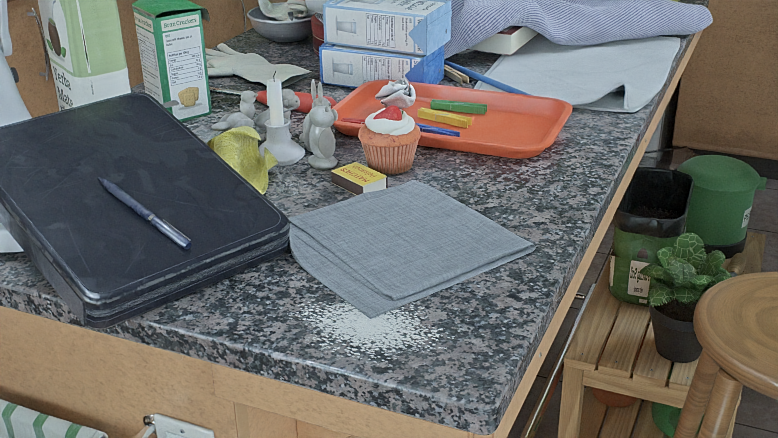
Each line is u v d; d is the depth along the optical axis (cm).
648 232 171.1
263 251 91.9
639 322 175.2
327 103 116.6
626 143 119.4
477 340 80.5
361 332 81.9
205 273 87.5
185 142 101.0
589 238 100.1
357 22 134.6
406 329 82.2
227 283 89.8
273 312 85.0
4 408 97.3
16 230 88.3
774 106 302.6
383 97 129.5
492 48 150.1
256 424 94.4
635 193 192.5
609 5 156.2
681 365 163.0
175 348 84.1
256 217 92.5
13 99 112.5
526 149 112.6
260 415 94.9
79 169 94.3
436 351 79.2
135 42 275.1
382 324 82.9
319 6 147.3
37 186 91.2
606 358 165.2
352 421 79.3
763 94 302.3
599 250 277.6
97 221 88.3
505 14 146.6
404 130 109.6
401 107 129.3
